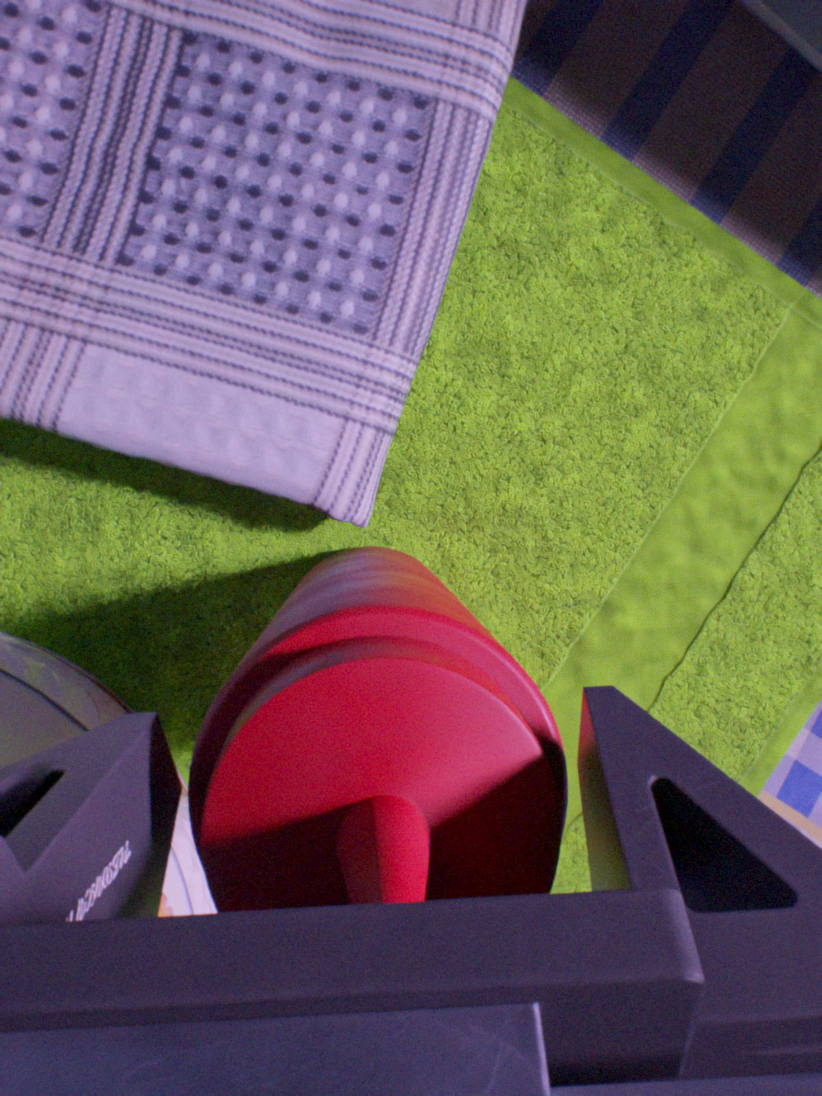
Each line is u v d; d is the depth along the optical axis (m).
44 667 0.231
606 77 0.293
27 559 0.284
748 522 0.298
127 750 0.111
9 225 0.259
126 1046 0.066
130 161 0.262
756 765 0.303
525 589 0.295
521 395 0.291
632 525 0.296
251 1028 0.066
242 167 0.262
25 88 0.258
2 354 0.255
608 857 0.111
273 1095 0.063
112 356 0.257
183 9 0.264
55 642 0.286
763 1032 0.088
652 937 0.067
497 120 0.287
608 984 0.065
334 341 0.262
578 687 0.298
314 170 0.262
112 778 0.105
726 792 0.107
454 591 0.293
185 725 0.290
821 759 0.308
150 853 0.117
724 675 0.300
